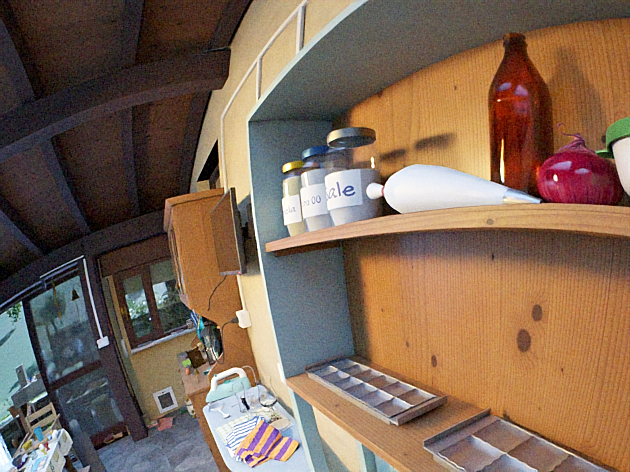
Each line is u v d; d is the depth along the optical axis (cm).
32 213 100.3
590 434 43.5
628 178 16.9
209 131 131.9
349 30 21.8
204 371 185.7
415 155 45.0
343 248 70.5
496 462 43.5
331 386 65.9
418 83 37.1
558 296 39.3
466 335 53.9
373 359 78.8
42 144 48.5
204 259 144.2
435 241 50.3
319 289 71.6
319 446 84.8
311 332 74.5
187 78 75.6
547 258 38.1
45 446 141.2
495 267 44.4
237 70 80.5
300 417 78.1
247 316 161.6
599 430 42.2
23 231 100.6
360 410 59.1
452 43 27.0
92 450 214.8
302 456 116.6
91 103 46.9
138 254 250.6
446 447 46.7
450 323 55.5
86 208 158.2
